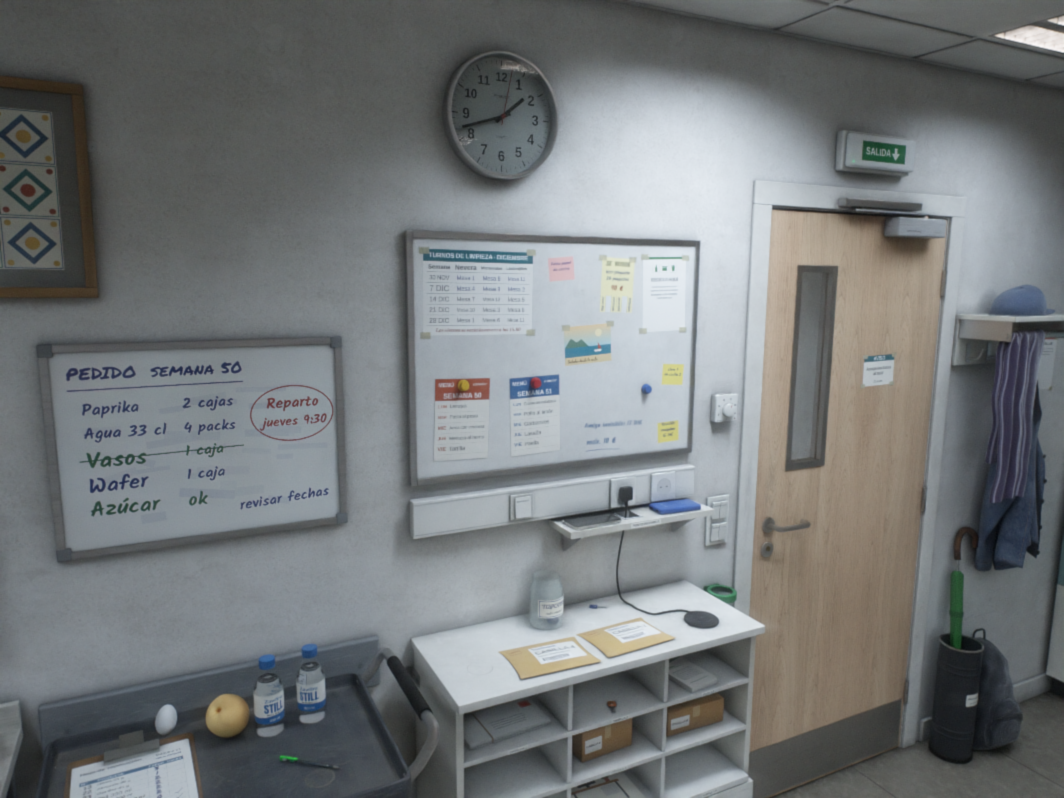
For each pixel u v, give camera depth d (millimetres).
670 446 2230
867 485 2662
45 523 1549
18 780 1595
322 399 1755
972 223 2711
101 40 1473
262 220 1651
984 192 2716
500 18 1824
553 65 1903
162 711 1590
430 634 1974
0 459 1499
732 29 2129
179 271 1593
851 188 2406
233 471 1690
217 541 1706
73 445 1543
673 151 2100
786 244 2334
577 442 2083
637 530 2235
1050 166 2866
